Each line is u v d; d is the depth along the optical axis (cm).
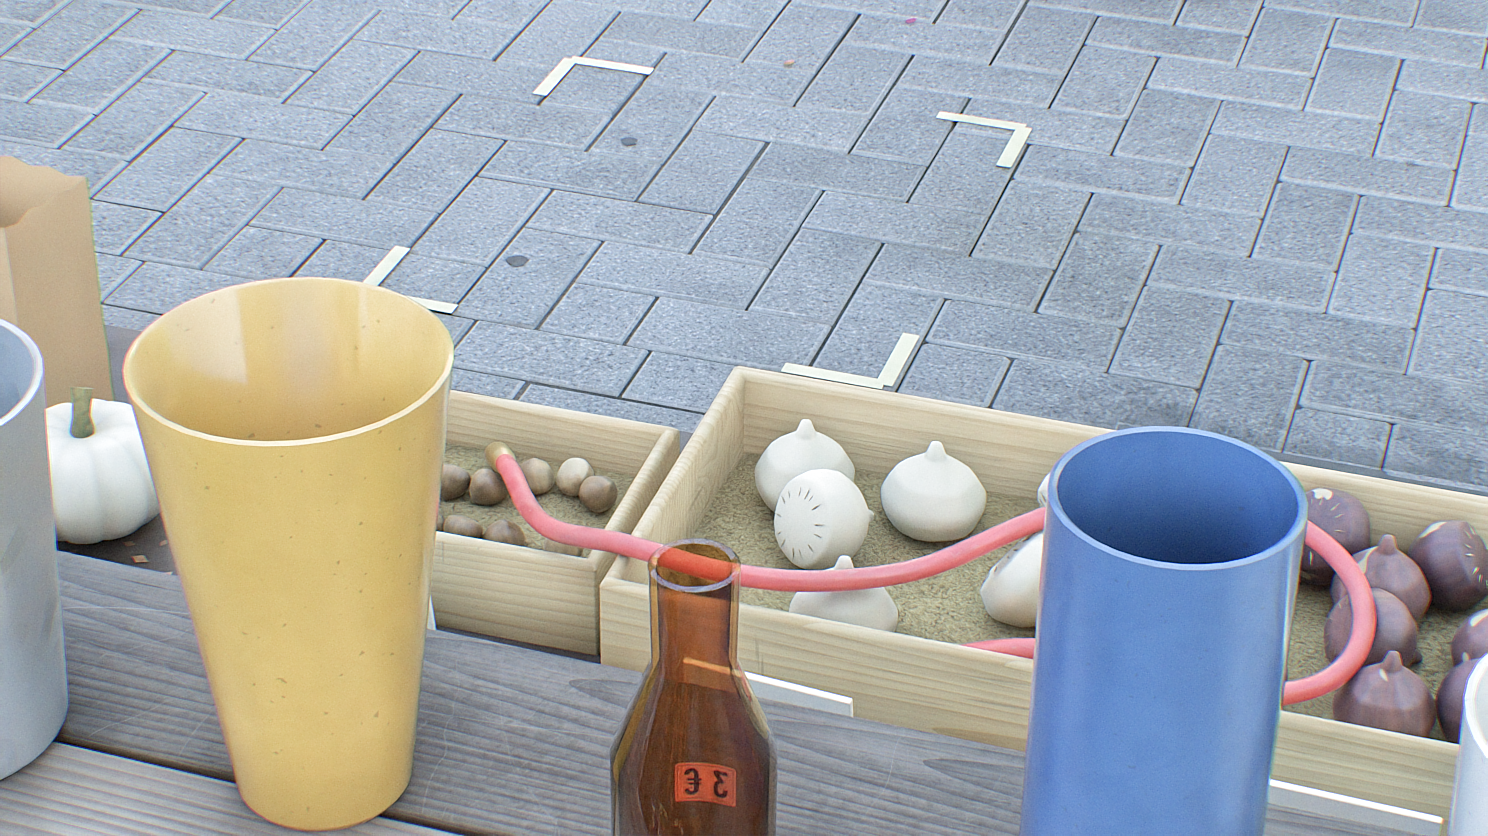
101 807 110.0
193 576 102.5
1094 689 93.0
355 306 106.4
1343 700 145.3
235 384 107.1
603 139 382.0
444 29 411.1
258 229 359.5
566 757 112.9
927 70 401.3
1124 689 92.4
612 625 150.9
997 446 165.1
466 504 165.6
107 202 366.3
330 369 107.7
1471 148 382.4
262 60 402.1
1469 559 154.3
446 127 384.7
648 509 155.7
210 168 374.5
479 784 111.5
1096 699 93.2
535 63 401.7
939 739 114.2
